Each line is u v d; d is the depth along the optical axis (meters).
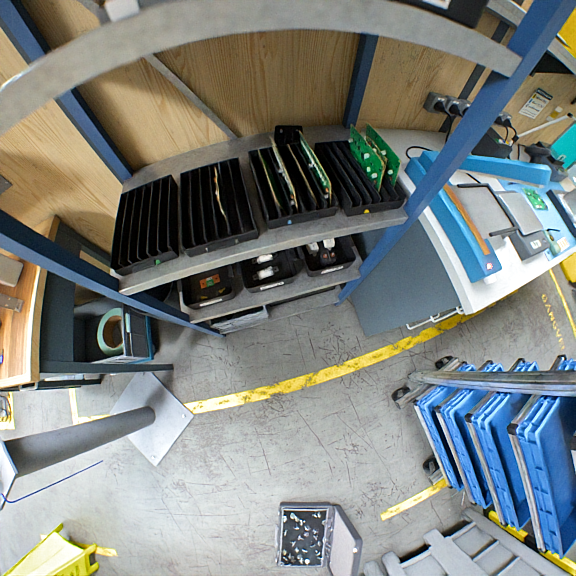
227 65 0.355
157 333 1.252
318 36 0.327
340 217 0.455
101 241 0.739
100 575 0.565
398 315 0.809
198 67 0.337
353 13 0.091
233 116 0.497
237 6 0.077
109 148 0.394
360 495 0.948
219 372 1.192
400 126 0.645
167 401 1.105
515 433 0.347
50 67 0.059
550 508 0.221
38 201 0.427
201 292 0.806
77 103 0.257
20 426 0.900
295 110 0.529
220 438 1.061
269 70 0.395
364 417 1.118
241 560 0.770
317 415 1.124
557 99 0.436
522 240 0.444
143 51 0.084
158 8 0.063
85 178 0.465
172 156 0.531
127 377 1.145
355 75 0.418
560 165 0.635
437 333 1.285
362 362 1.227
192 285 0.814
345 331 1.288
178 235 0.435
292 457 1.038
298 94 0.479
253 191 0.477
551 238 0.483
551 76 0.342
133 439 1.003
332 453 1.047
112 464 0.933
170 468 0.972
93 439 0.582
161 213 0.413
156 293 1.080
